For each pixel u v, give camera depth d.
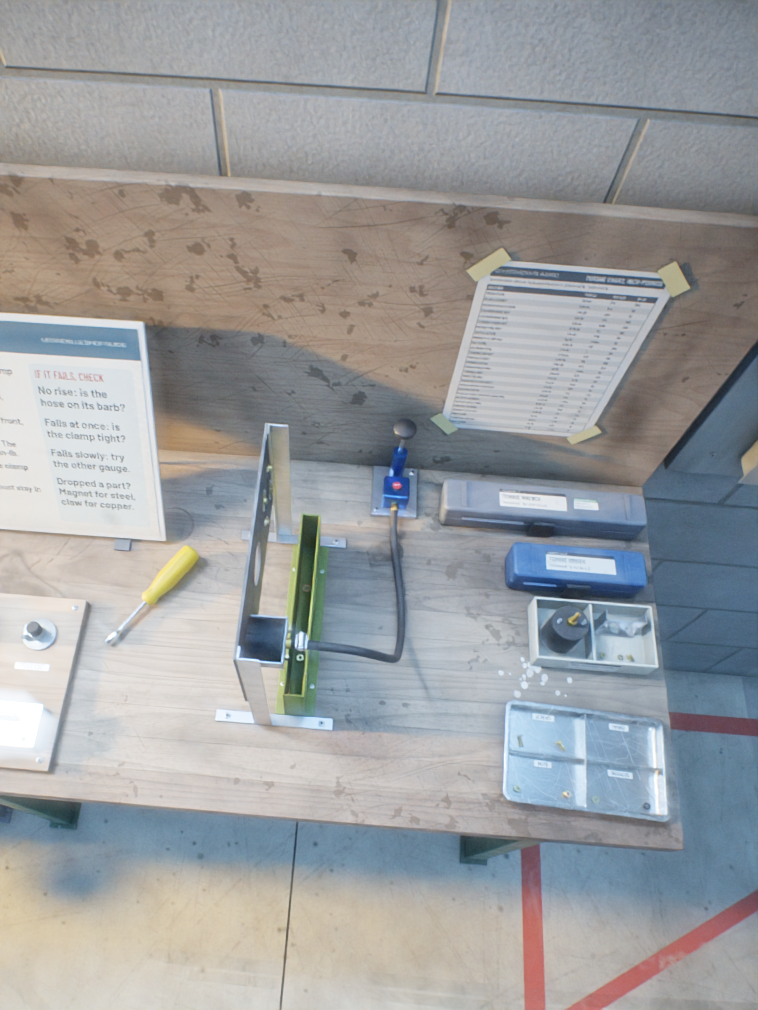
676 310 0.774
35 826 1.743
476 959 1.639
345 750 0.921
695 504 1.185
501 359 0.864
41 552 1.029
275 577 1.018
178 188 0.688
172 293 0.812
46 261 0.783
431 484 1.085
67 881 1.694
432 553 1.037
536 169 0.680
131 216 0.721
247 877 1.704
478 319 0.809
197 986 1.609
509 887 1.702
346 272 0.765
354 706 0.945
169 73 0.626
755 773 1.819
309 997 1.604
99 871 1.704
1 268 0.796
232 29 0.590
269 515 0.910
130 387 0.879
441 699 0.950
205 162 0.701
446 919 1.672
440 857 1.728
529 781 0.906
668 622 1.638
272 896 1.688
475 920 1.672
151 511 0.996
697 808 1.782
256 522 0.772
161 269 0.781
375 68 0.609
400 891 1.696
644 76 0.596
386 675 0.962
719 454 1.030
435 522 1.058
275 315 0.830
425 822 0.887
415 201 0.681
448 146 0.666
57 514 1.010
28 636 0.952
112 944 1.641
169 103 0.650
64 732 0.925
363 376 0.914
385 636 0.985
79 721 0.931
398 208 0.689
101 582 1.011
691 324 0.789
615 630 0.990
